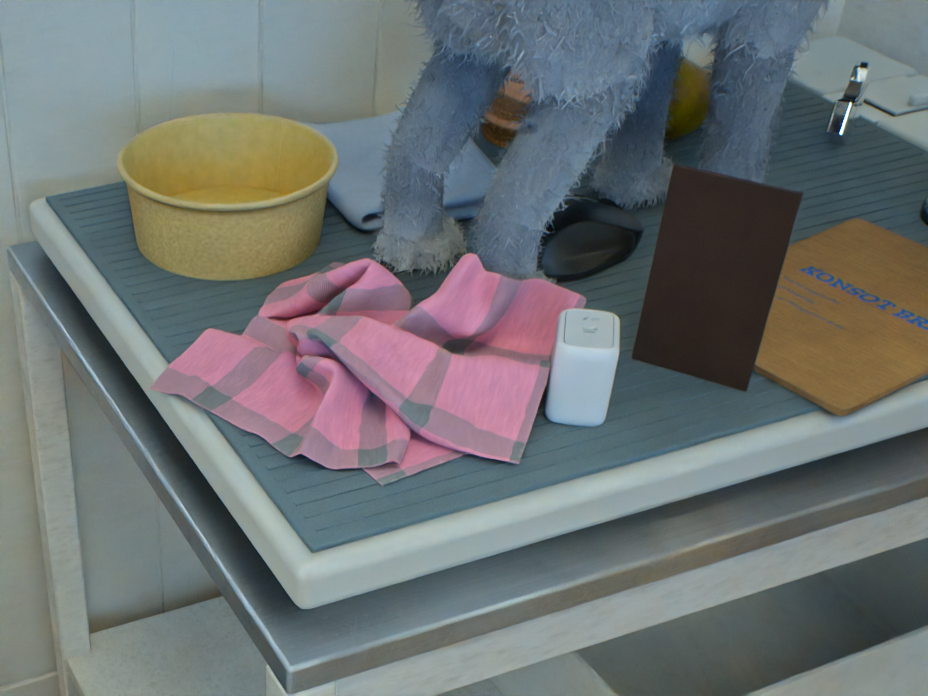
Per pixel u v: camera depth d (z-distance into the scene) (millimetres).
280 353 832
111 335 919
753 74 848
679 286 799
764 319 782
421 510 738
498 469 764
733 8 828
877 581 1335
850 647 1319
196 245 912
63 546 1249
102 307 925
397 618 748
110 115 1075
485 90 860
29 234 1112
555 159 797
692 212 771
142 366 873
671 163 995
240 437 793
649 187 980
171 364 852
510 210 812
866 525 846
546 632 791
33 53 1023
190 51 1068
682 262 790
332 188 997
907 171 1025
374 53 1128
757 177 903
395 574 736
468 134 877
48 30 1017
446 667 776
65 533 1241
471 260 824
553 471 761
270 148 995
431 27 836
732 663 1307
